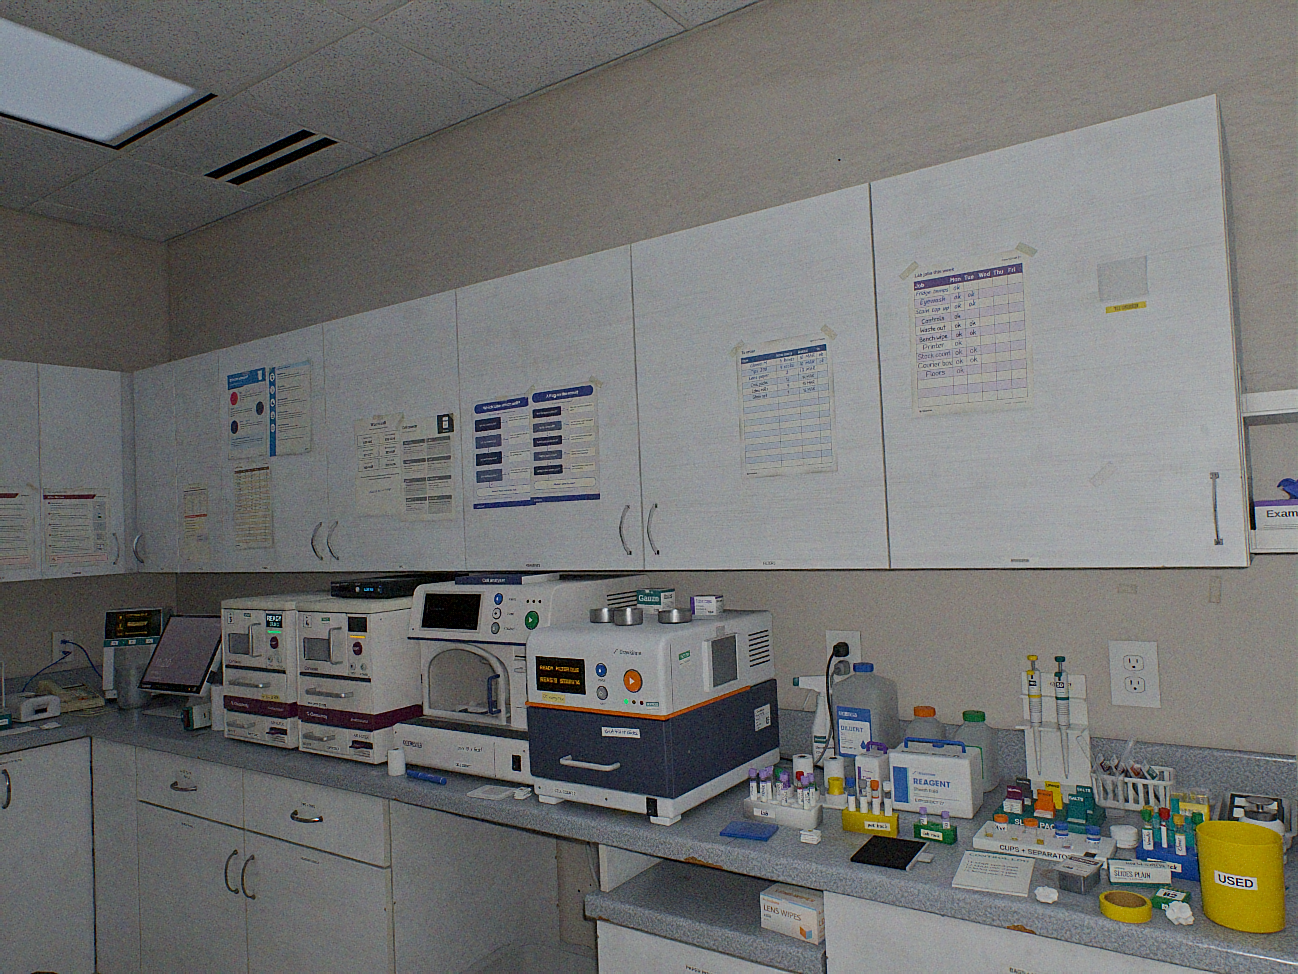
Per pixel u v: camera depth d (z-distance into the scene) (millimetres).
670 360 2024
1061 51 1870
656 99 2442
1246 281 1687
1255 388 1679
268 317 3454
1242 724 1689
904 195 1724
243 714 2548
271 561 2882
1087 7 1842
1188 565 1458
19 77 2462
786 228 1863
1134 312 1503
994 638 1941
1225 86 1707
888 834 1602
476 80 2574
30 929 2792
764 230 1892
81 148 2892
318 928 2276
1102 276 1530
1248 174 1686
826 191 2163
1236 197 1697
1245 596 1687
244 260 3546
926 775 1709
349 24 2253
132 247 3756
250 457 2950
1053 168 1574
